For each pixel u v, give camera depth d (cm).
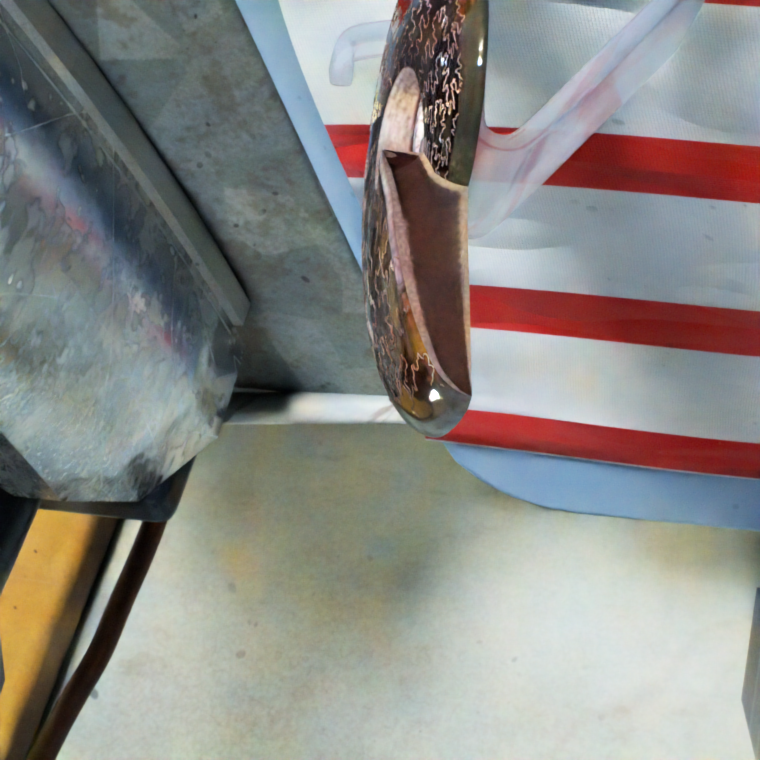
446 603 51.4
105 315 33.8
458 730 49.0
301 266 36.6
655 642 48.7
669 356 33.3
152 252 34.8
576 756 47.5
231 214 35.7
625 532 51.0
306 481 55.5
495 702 49.1
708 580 49.4
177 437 36.8
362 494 54.6
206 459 57.2
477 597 51.2
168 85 32.6
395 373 21.4
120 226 33.8
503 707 49.0
